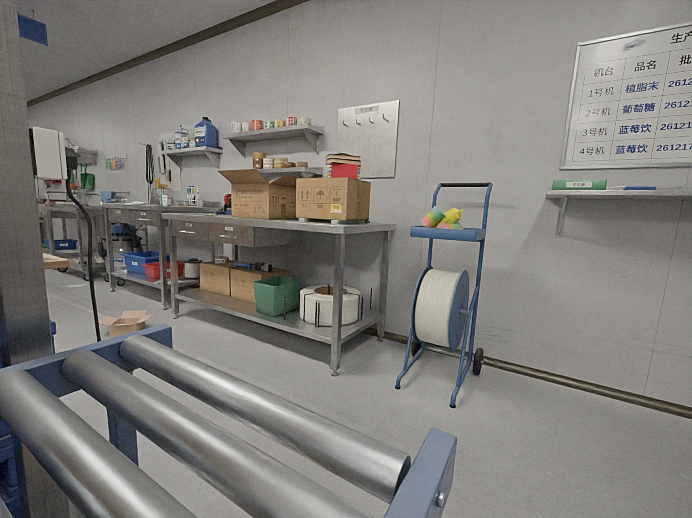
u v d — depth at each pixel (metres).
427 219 1.542
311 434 0.372
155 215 2.557
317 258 2.508
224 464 0.323
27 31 2.624
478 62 1.774
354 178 1.745
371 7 2.057
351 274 2.360
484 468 1.119
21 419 0.381
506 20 1.684
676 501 1.018
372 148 2.149
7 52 0.523
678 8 1.359
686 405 1.484
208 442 0.346
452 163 1.904
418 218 2.049
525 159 1.709
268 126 2.450
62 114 4.630
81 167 4.405
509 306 1.829
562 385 1.701
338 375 1.708
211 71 2.901
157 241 3.684
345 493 0.997
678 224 1.432
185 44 3.038
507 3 1.673
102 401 0.448
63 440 0.339
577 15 1.533
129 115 3.699
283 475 0.304
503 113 1.738
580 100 1.557
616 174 1.522
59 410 0.386
